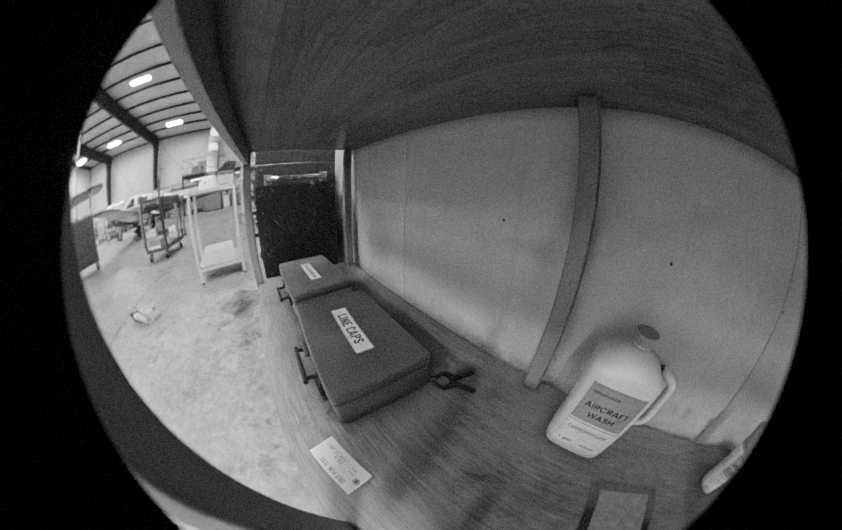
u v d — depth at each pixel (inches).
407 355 16.92
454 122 21.98
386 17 5.34
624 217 11.93
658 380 6.20
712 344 5.58
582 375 11.18
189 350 19.75
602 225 13.44
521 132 16.77
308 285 27.29
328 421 12.85
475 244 23.39
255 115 13.30
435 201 26.72
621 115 9.87
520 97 13.32
